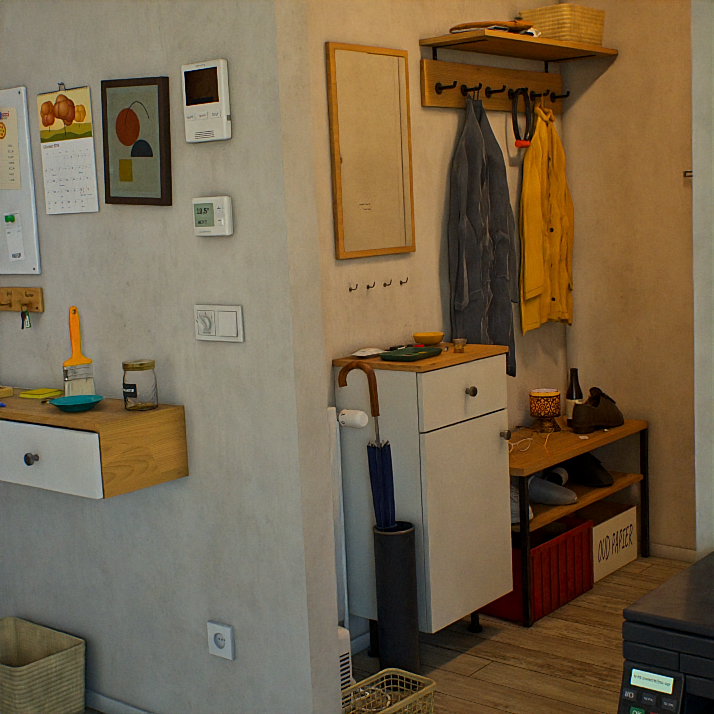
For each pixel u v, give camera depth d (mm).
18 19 2948
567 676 3178
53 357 3040
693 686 1516
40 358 3077
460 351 3293
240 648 2719
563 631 3506
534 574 3567
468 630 3549
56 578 3162
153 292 2753
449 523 3222
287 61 2432
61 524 3114
